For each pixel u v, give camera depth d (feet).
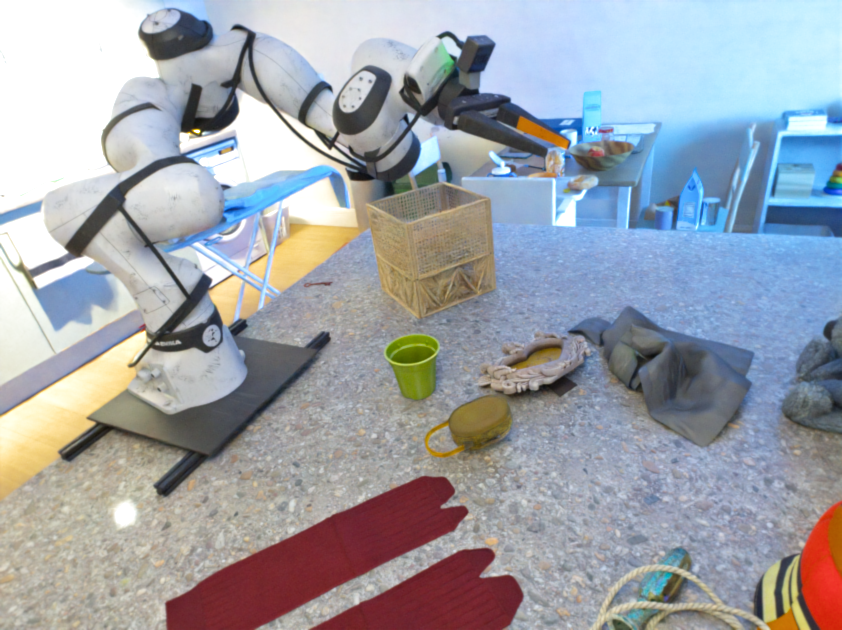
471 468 2.474
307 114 3.080
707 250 4.126
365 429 2.797
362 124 2.581
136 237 2.597
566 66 10.010
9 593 2.184
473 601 1.911
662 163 10.137
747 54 8.762
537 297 3.803
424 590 1.969
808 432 2.419
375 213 3.780
